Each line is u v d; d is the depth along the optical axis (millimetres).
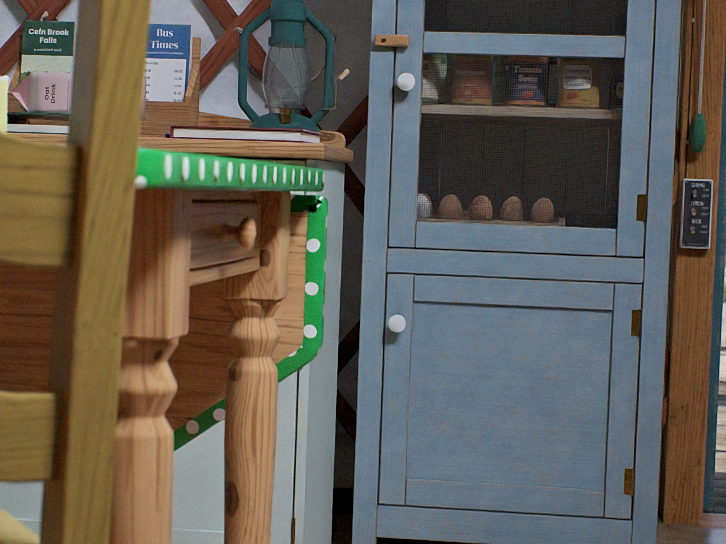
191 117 2958
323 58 3492
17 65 3035
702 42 3513
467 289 2940
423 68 2989
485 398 2953
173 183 1206
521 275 2926
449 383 2960
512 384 2946
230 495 1915
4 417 1083
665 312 2897
